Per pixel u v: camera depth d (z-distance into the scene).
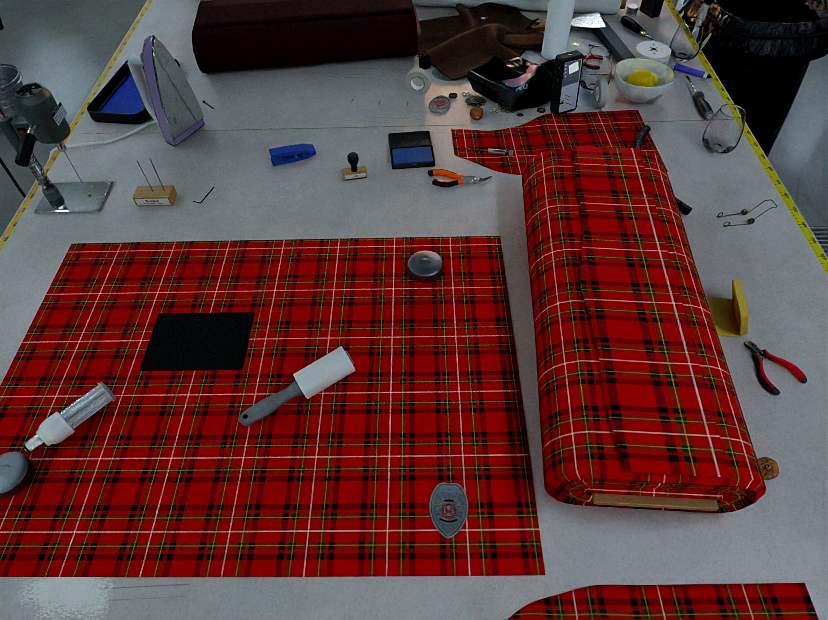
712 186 1.416
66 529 0.937
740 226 1.328
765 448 0.995
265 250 1.316
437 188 1.435
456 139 1.554
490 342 1.144
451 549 0.904
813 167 2.841
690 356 0.944
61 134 1.280
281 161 1.502
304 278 1.260
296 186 1.453
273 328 1.179
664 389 0.907
